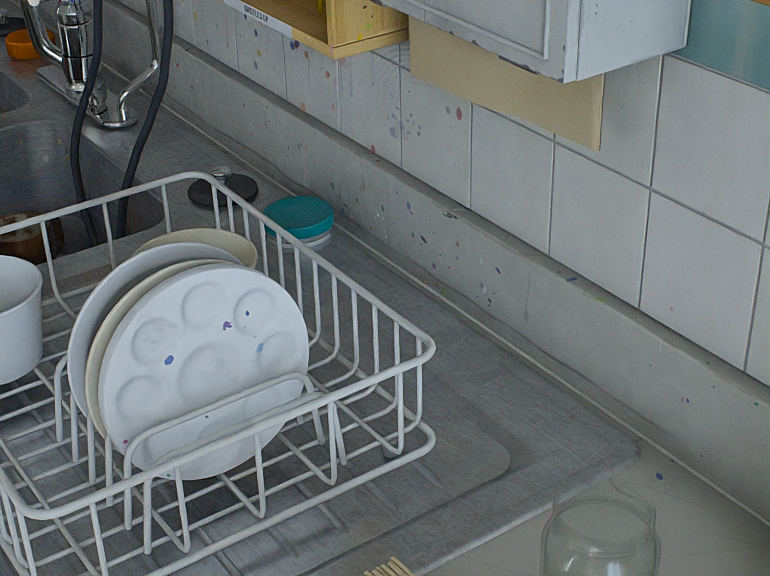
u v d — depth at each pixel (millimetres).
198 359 937
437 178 1195
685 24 867
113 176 1525
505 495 974
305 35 1126
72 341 927
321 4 1164
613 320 1019
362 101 1265
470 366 1124
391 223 1265
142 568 924
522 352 1141
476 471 1009
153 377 915
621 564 909
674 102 905
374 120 1257
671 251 957
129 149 1539
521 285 1111
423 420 1068
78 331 927
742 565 905
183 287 903
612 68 841
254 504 982
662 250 965
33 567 861
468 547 926
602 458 1009
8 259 1128
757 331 909
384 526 956
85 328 930
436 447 1037
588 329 1051
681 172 922
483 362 1129
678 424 993
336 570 908
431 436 1015
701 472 988
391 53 1193
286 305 961
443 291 1224
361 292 1041
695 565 907
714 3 845
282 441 1016
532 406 1071
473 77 997
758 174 861
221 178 1410
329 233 1318
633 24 835
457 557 920
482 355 1138
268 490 965
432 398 1095
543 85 933
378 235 1295
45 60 1807
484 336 1163
